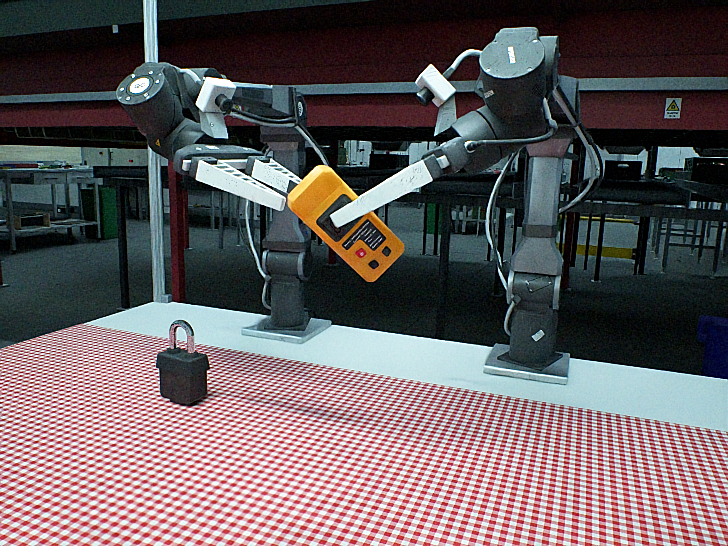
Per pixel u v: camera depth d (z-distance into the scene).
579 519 0.545
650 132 2.881
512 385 0.878
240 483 0.592
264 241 1.078
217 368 0.911
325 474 0.614
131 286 4.668
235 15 2.802
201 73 0.713
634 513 0.556
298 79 3.127
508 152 0.575
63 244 6.680
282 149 1.039
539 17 2.618
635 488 0.600
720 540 0.516
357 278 5.241
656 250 6.795
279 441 0.683
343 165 6.230
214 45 3.323
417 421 0.746
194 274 5.209
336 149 5.622
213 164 0.627
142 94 0.630
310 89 3.031
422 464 0.640
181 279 3.721
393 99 2.935
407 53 2.887
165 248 6.596
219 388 0.833
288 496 0.571
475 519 0.542
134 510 0.539
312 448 0.669
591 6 2.443
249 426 0.718
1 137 4.449
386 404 0.796
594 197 2.644
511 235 8.705
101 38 3.424
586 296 4.779
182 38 3.389
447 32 2.793
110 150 9.150
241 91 0.825
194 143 0.654
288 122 0.982
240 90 0.822
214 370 0.903
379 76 2.945
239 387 0.839
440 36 2.809
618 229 10.010
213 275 5.190
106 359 0.935
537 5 2.463
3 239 6.932
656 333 3.760
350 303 4.328
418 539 0.511
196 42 3.368
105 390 0.812
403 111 2.925
